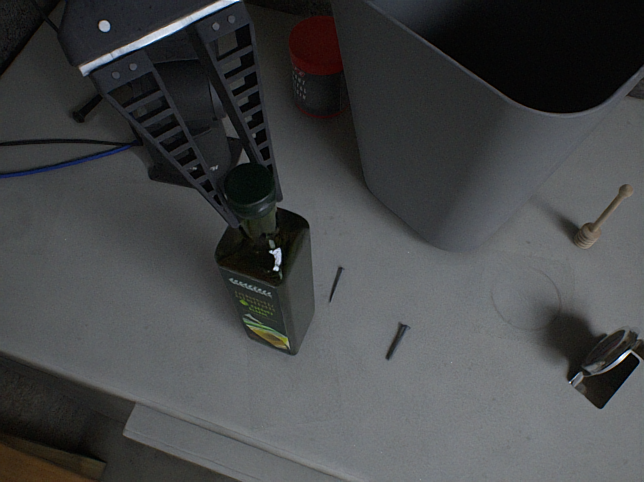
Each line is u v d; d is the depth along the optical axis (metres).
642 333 0.579
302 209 0.648
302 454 0.531
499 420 0.542
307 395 0.554
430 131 0.431
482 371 0.563
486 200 0.458
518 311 0.591
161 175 0.664
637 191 0.654
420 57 0.371
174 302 0.599
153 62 0.541
